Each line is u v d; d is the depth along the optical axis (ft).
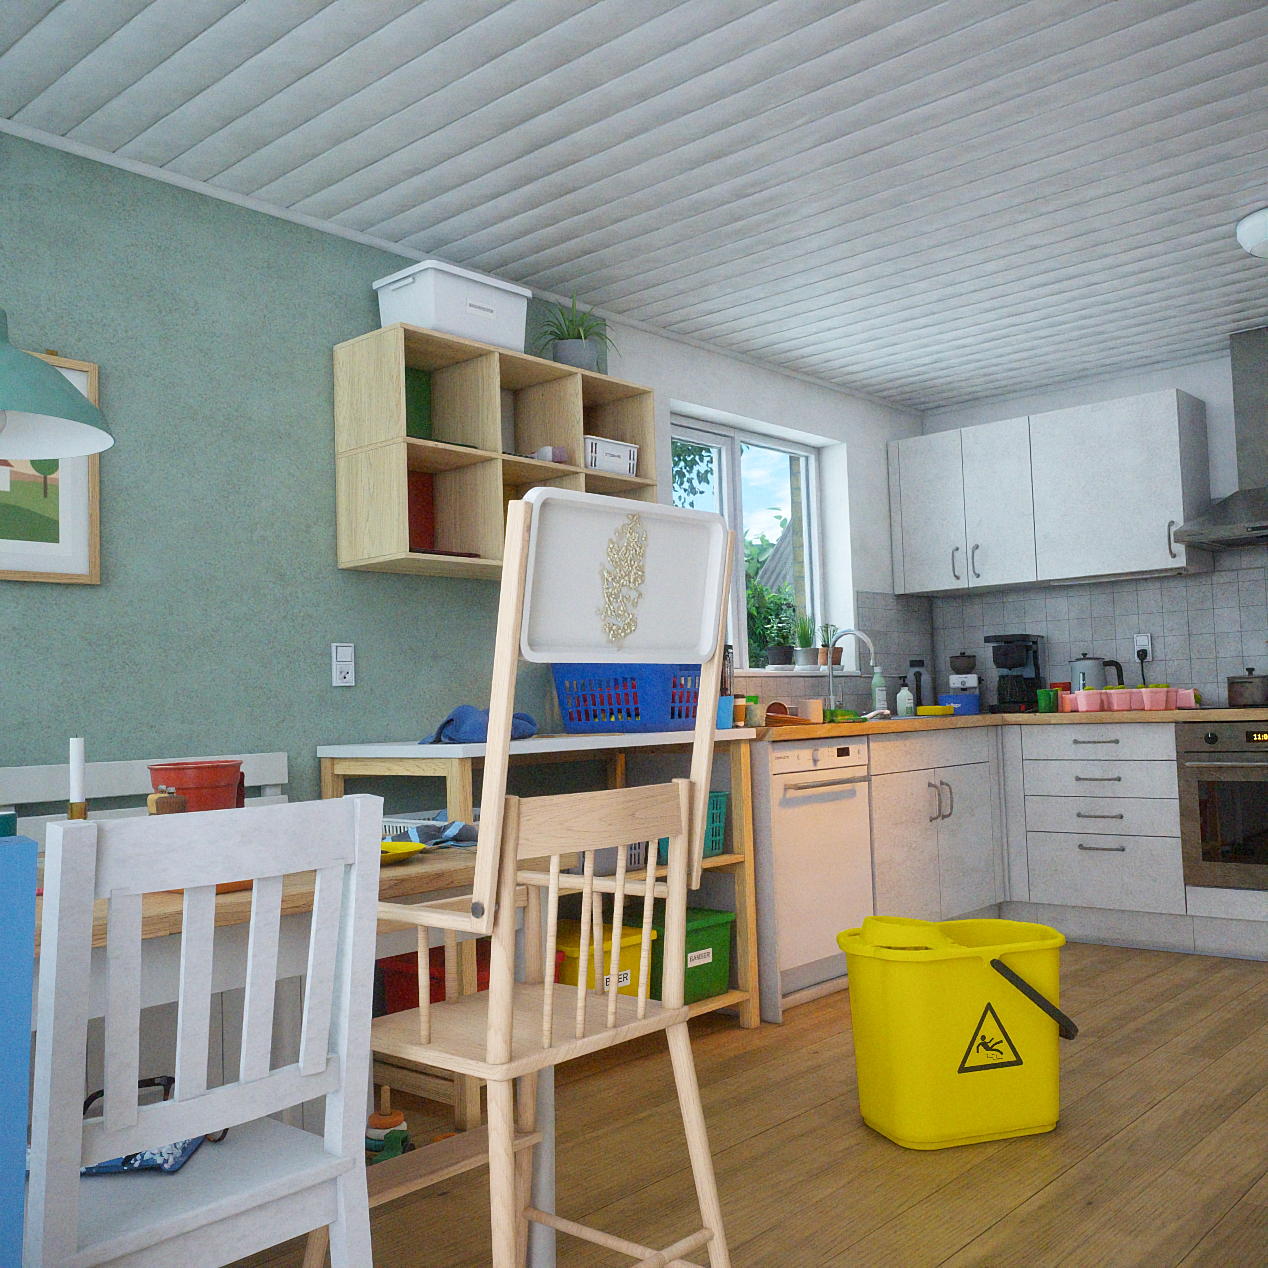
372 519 10.872
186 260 10.294
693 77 8.959
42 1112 3.976
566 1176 8.566
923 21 8.285
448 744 9.922
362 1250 4.840
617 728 12.262
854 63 8.801
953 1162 8.588
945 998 8.868
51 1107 3.953
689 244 12.142
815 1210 7.853
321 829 4.678
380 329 10.851
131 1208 4.387
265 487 10.717
